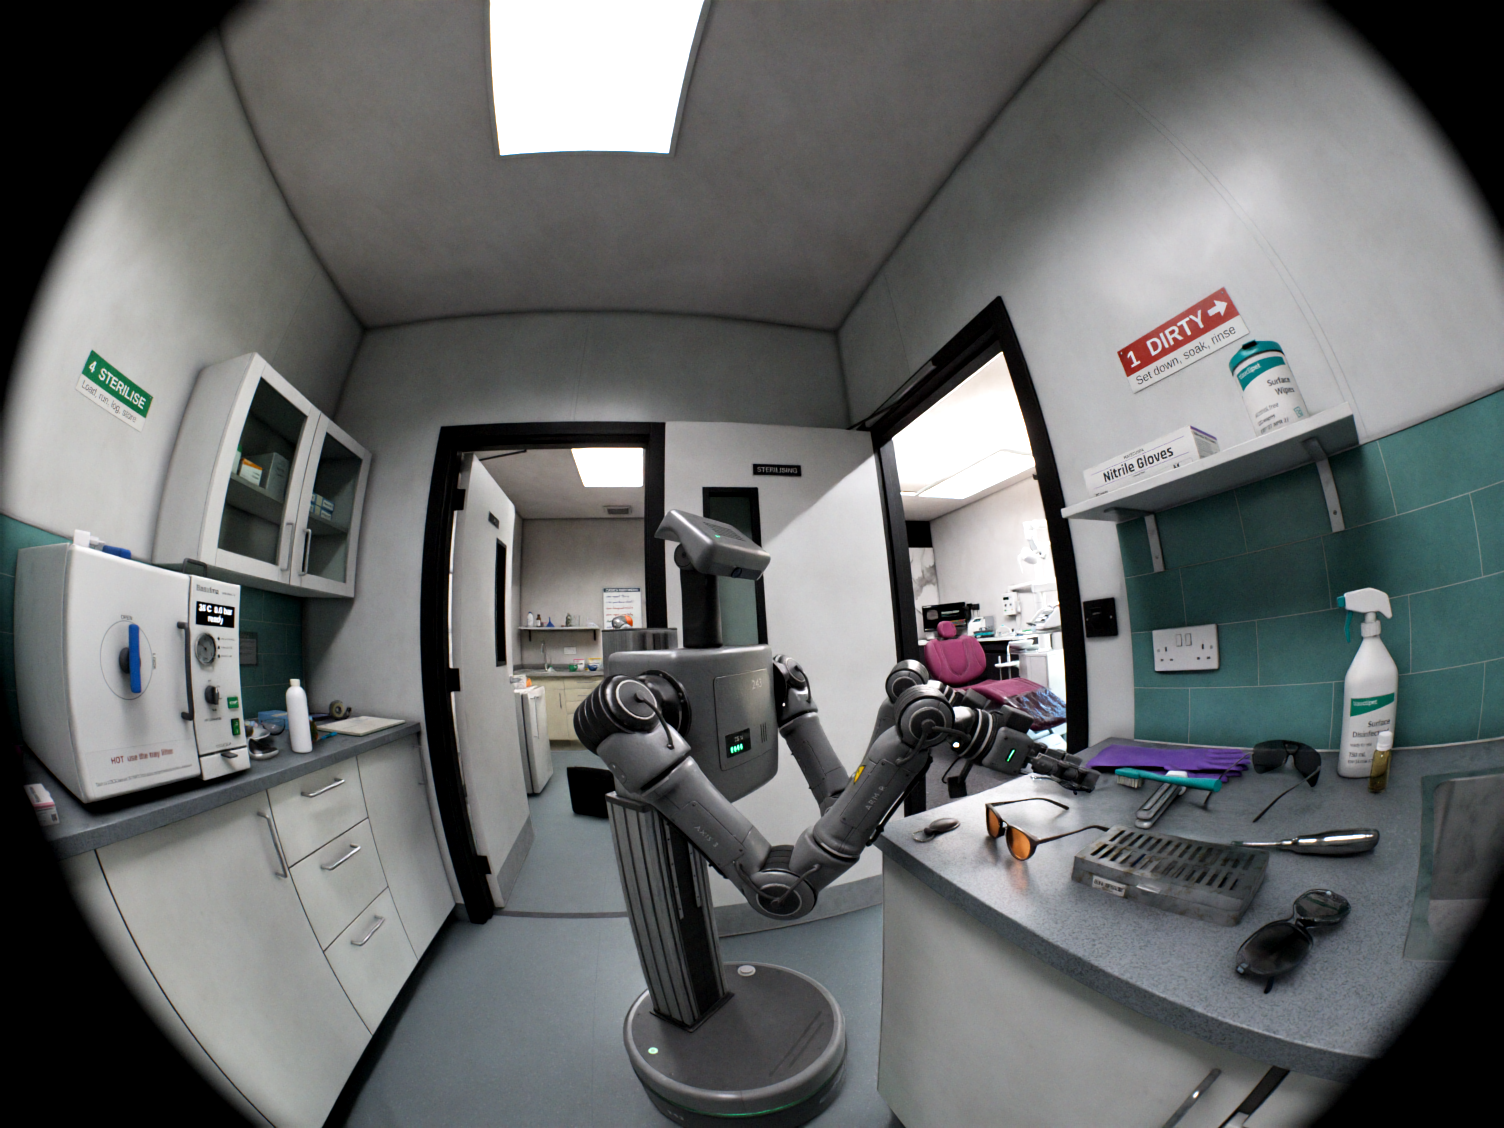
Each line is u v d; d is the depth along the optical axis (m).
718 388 1.865
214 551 0.511
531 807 2.501
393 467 1.380
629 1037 0.546
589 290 1.624
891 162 1.090
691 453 1.611
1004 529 5.066
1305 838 0.175
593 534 5.145
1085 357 0.820
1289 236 0.280
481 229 1.128
